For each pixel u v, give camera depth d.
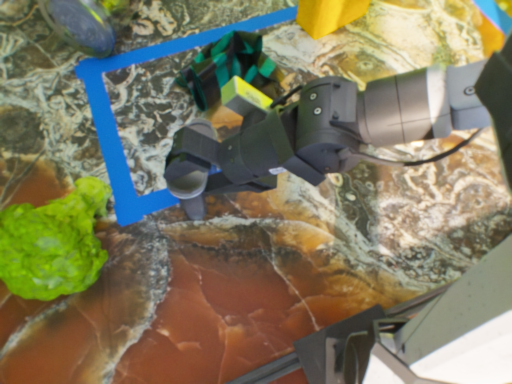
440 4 0.769
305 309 0.497
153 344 0.475
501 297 0.171
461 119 0.269
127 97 0.649
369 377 0.288
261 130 0.352
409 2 0.771
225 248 0.532
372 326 0.280
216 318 0.490
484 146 0.619
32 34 0.707
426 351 0.235
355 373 0.313
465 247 0.541
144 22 0.731
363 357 0.300
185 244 0.533
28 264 0.398
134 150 0.602
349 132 0.298
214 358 0.469
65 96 0.647
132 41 0.708
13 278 0.404
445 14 0.756
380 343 0.268
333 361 0.442
